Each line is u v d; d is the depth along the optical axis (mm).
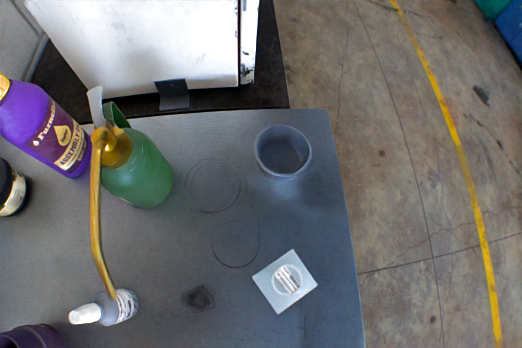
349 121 1467
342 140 1420
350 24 1764
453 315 1186
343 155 1392
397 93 1596
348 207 1304
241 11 324
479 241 1345
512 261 1334
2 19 359
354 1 1882
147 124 367
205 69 425
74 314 176
